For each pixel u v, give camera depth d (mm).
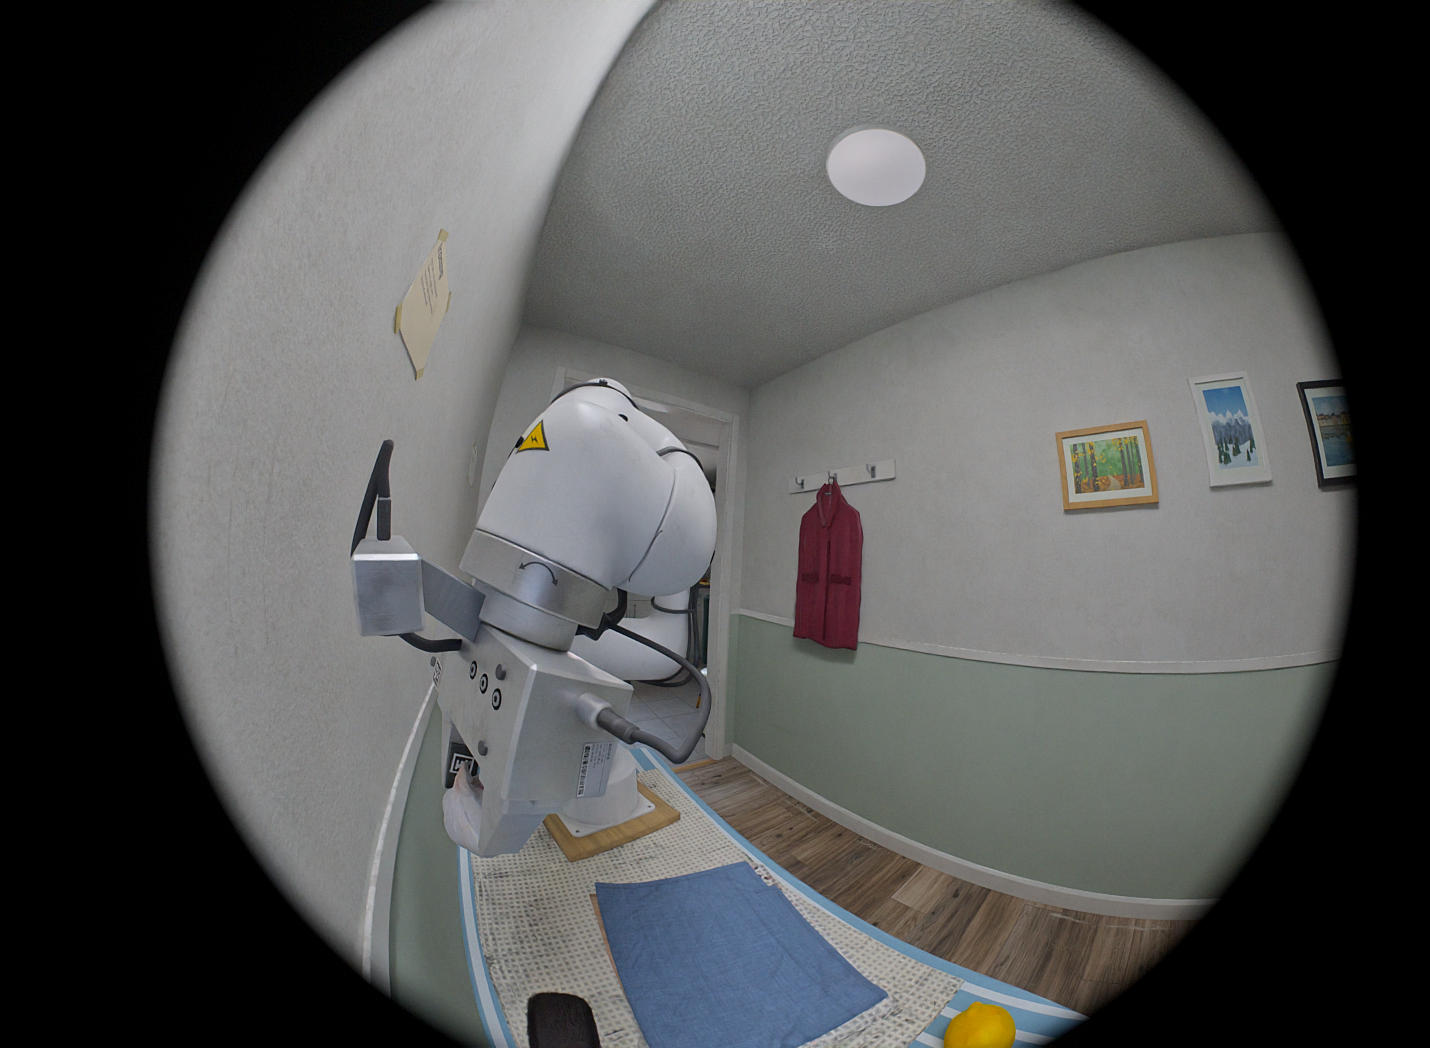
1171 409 513
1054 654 772
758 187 749
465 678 111
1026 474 923
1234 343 274
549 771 90
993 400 1022
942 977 93
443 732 127
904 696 1163
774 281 1185
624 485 157
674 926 177
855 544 1377
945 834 858
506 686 94
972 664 986
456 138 111
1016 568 924
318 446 117
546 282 1100
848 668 1389
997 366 1005
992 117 351
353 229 72
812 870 920
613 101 418
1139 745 459
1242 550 311
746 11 203
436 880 159
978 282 986
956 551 1103
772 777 1601
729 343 1649
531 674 92
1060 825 554
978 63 217
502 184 281
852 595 1353
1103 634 658
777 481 1890
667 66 342
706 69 361
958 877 727
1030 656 830
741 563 2056
